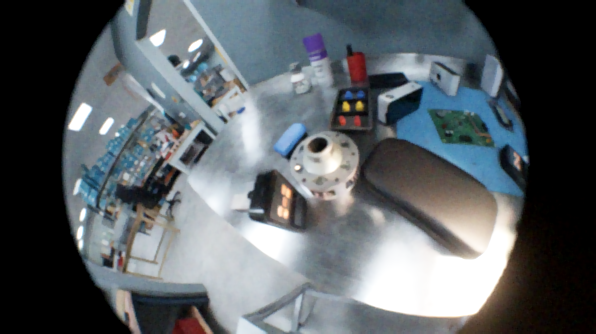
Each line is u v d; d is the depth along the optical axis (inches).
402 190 5.34
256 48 20.04
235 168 15.22
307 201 9.18
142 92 61.67
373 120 10.68
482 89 5.56
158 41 59.36
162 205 105.10
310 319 23.25
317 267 6.43
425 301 2.82
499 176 2.82
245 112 25.11
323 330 20.08
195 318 23.49
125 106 92.13
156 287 21.16
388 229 6.00
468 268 2.28
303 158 9.03
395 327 13.54
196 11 13.21
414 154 5.90
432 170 5.00
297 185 10.29
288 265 7.08
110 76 30.88
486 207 2.44
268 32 16.65
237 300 32.37
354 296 4.73
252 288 34.04
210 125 62.53
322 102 15.52
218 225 56.35
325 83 16.58
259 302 30.35
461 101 6.87
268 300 30.14
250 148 16.22
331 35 14.36
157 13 29.23
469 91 6.62
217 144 22.29
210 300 34.15
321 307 24.69
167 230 75.21
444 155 6.16
